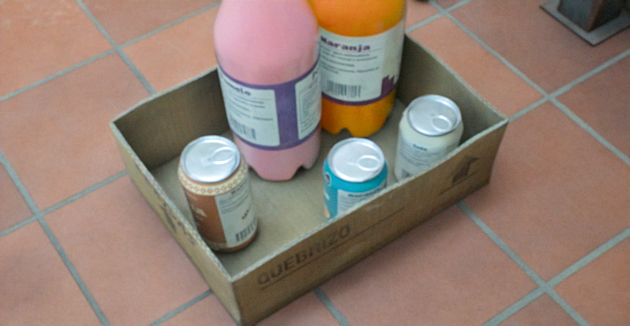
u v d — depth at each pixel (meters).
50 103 0.954
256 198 0.861
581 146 0.902
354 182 0.731
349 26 0.731
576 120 0.925
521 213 0.850
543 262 0.814
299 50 0.688
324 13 0.732
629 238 0.829
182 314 0.785
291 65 0.695
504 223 0.843
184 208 0.855
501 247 0.825
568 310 0.782
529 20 1.026
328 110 0.864
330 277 0.799
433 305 0.787
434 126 0.765
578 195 0.862
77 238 0.840
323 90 0.837
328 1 0.719
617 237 0.830
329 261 0.761
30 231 0.846
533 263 0.813
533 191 0.866
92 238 0.839
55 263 0.822
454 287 0.798
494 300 0.789
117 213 0.858
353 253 0.784
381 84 0.819
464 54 0.992
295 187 0.869
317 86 0.761
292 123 0.771
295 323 0.777
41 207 0.864
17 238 0.841
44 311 0.790
